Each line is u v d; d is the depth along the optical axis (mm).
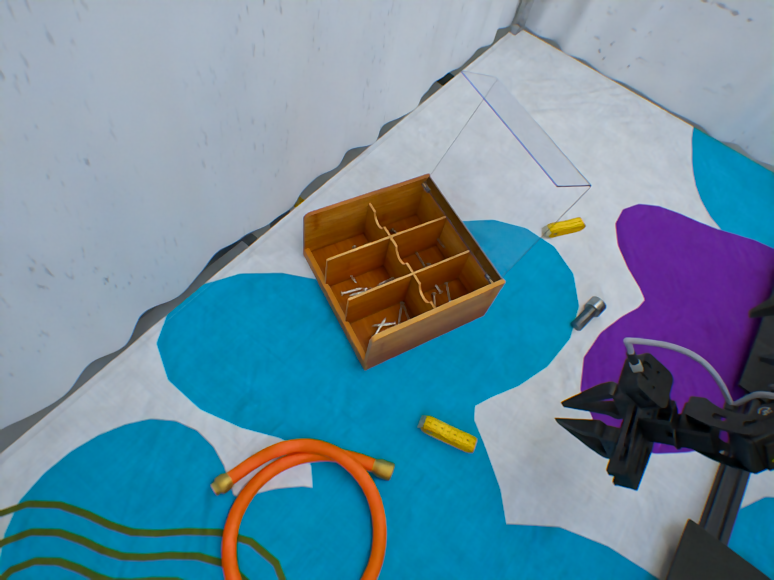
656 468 782
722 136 1209
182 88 583
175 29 526
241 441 713
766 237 1073
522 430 781
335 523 678
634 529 731
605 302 926
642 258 993
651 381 545
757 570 692
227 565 621
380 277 873
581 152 1122
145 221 647
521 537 703
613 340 888
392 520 691
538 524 715
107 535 633
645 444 606
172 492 668
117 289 695
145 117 550
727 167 1171
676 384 862
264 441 718
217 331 790
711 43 1108
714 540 704
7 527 622
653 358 558
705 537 704
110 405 712
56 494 647
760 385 842
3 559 605
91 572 612
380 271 879
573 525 721
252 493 668
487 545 692
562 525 719
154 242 686
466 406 788
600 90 1248
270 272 856
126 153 556
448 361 822
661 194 1092
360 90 909
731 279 999
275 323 811
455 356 828
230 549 630
